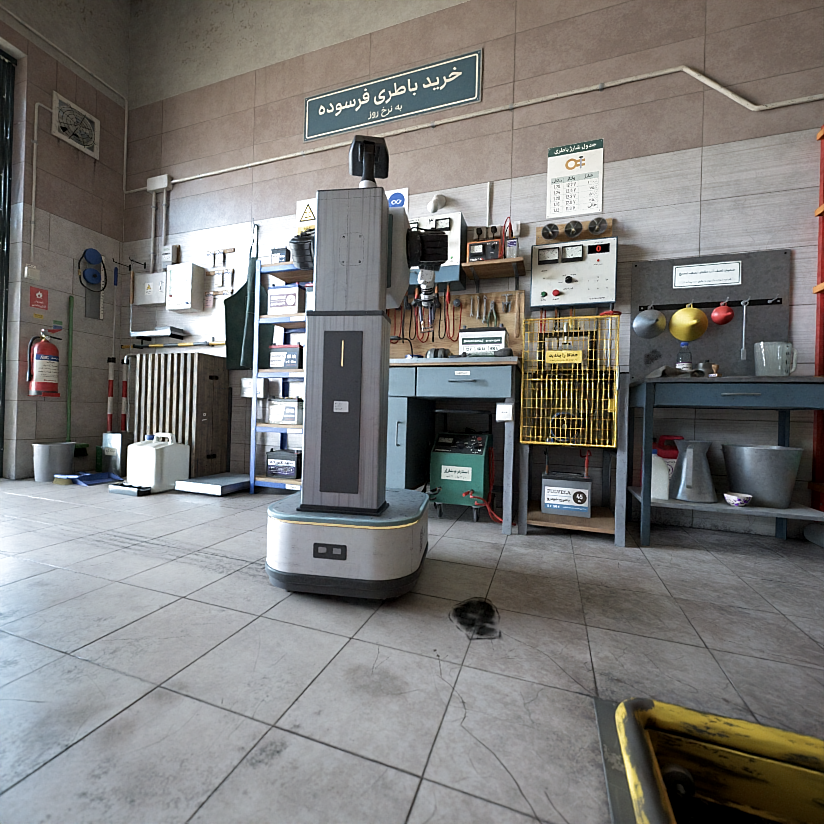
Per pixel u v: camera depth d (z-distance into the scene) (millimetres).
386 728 710
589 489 1961
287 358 2608
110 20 3386
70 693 773
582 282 2177
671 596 1273
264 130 3031
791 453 1668
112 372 3303
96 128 3293
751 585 1375
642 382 1814
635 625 1087
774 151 1983
